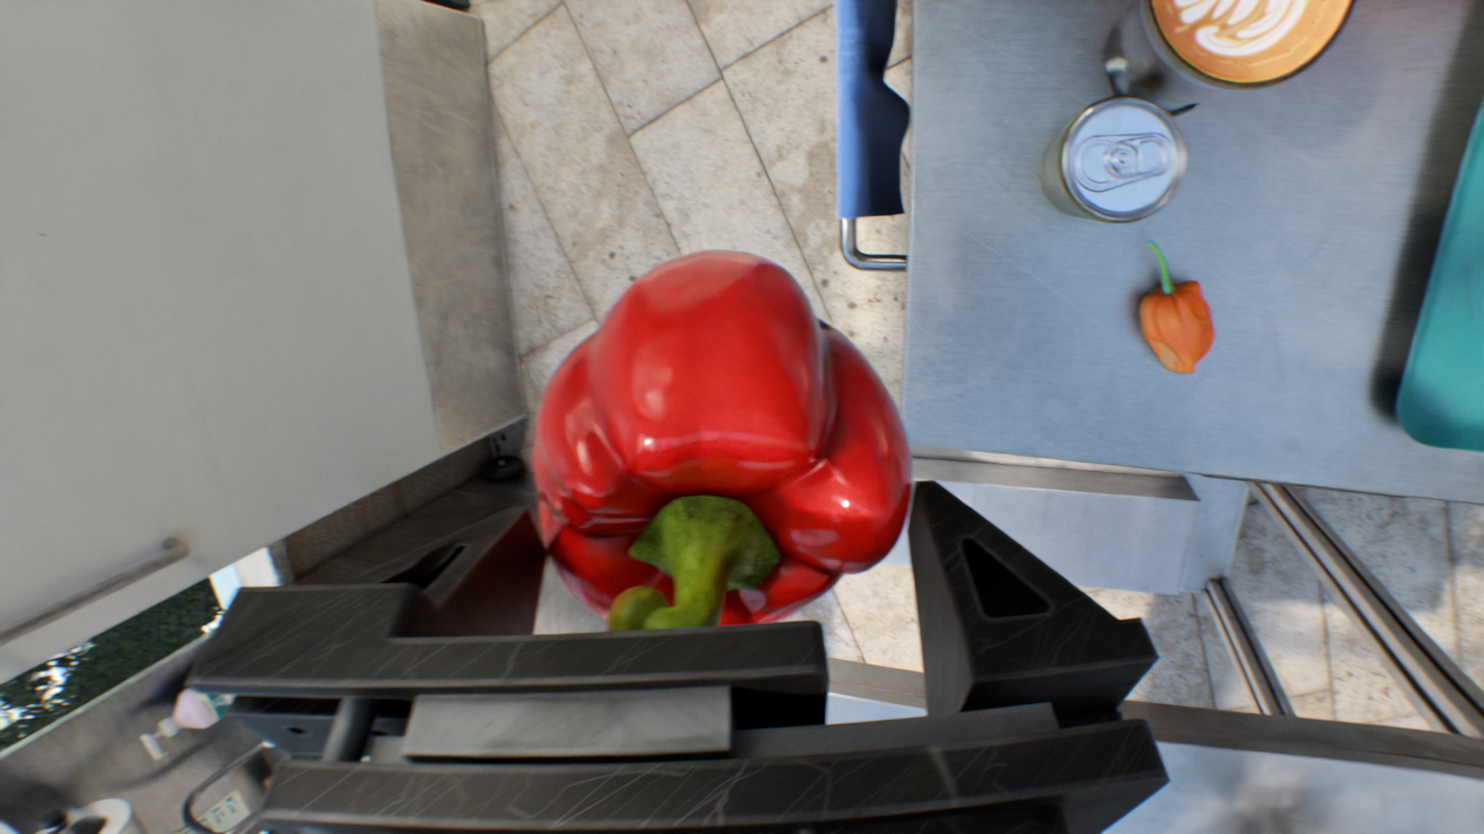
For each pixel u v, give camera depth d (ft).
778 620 0.463
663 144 4.427
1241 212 1.091
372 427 4.146
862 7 1.411
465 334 4.854
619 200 4.690
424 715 0.250
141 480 2.812
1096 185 0.824
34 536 2.393
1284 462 1.207
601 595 0.447
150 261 2.740
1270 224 1.078
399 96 3.965
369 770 0.226
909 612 5.044
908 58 3.710
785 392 0.384
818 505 0.401
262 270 3.300
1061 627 0.337
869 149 1.574
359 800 0.217
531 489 5.450
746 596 0.461
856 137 1.507
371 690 0.255
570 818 0.212
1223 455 1.251
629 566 0.449
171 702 3.260
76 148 2.378
